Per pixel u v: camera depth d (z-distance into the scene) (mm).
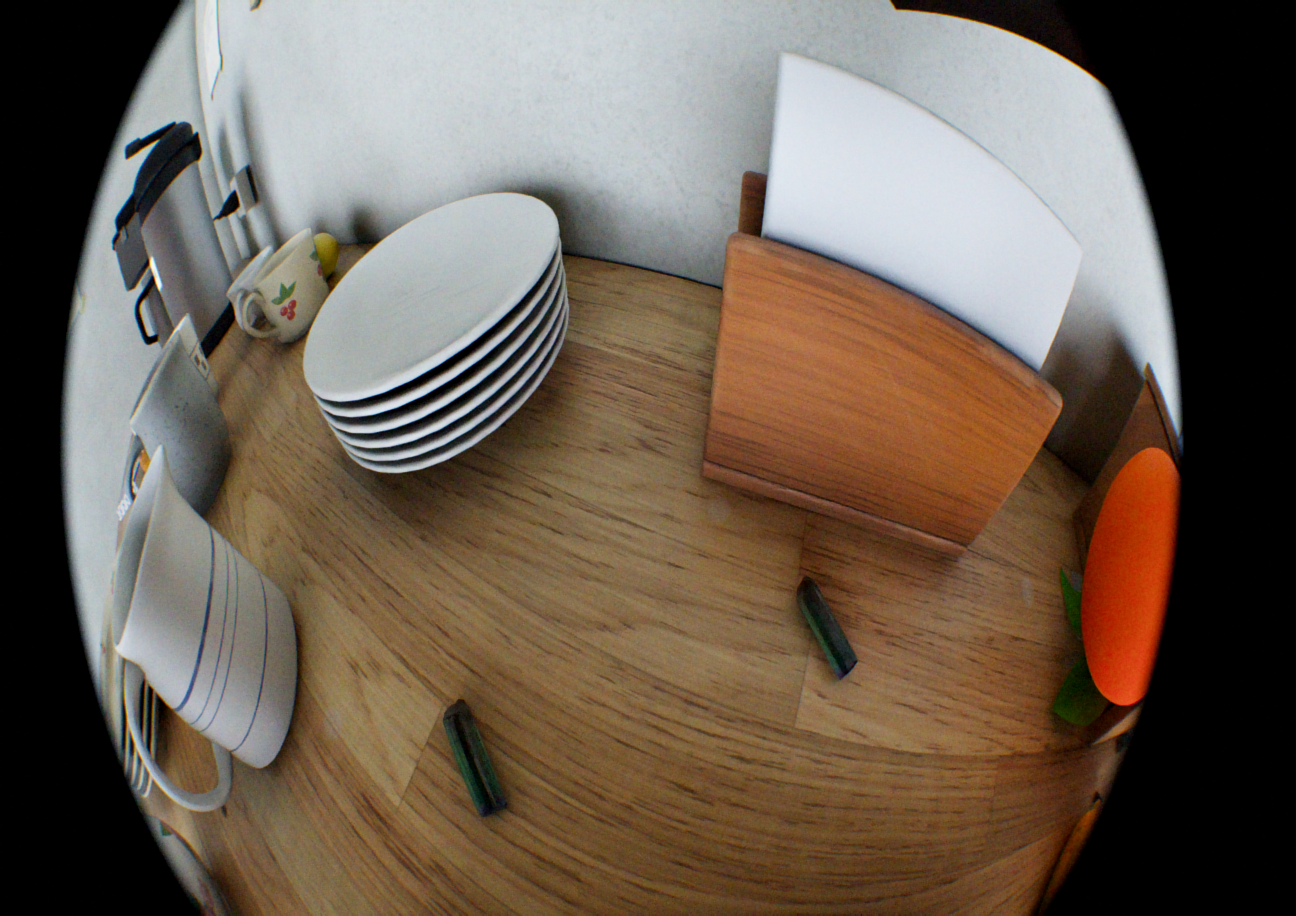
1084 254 64
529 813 92
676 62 156
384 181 287
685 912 71
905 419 99
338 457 174
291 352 247
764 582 130
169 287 197
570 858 84
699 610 127
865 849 70
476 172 250
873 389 99
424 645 122
